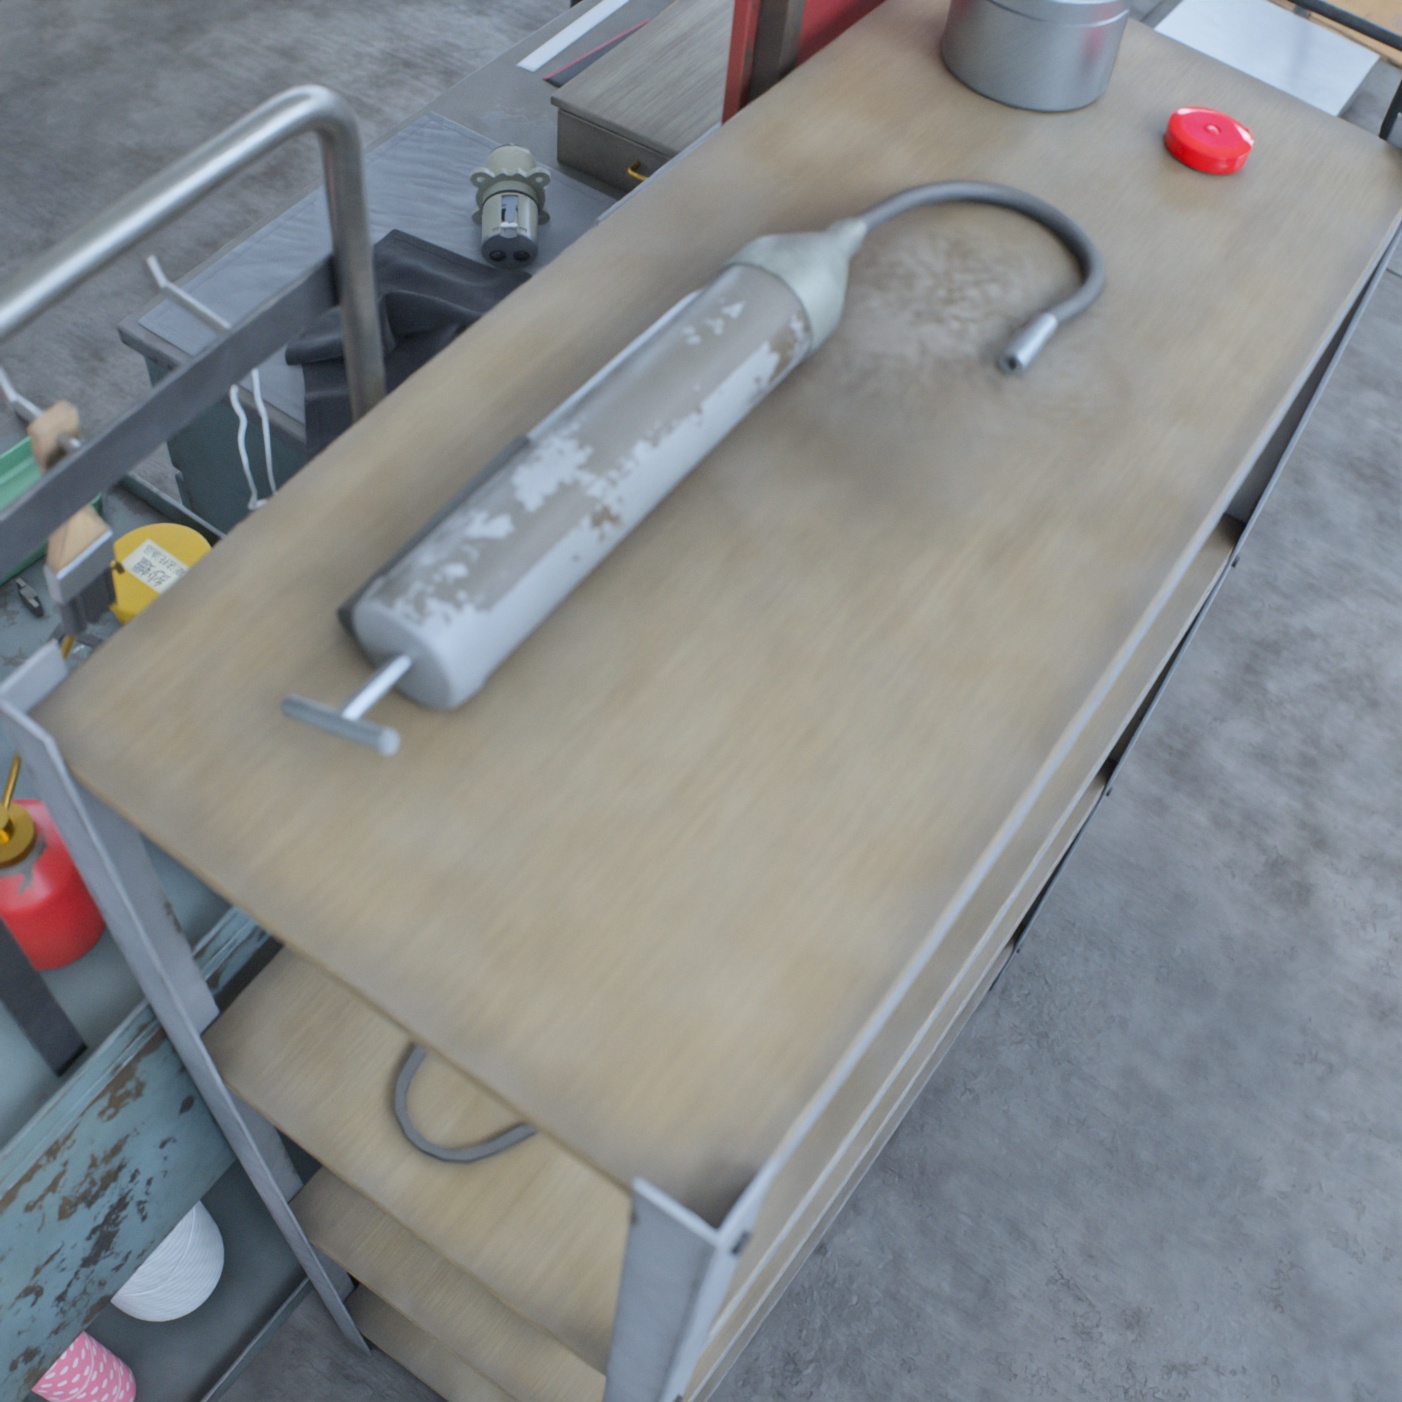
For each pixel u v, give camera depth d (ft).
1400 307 8.713
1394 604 7.421
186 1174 3.429
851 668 2.157
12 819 2.734
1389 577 7.517
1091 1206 5.670
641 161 4.243
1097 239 2.723
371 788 1.998
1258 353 2.592
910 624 2.207
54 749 1.946
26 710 2.023
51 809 2.171
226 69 9.128
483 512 2.029
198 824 1.949
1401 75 10.197
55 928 2.844
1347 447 8.004
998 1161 5.748
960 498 2.346
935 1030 4.361
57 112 8.819
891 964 1.916
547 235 4.227
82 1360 3.973
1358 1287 5.537
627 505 2.127
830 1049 1.848
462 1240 2.813
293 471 3.968
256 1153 3.289
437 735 2.049
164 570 3.373
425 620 1.926
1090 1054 6.013
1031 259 2.674
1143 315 2.618
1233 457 2.446
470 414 2.368
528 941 1.897
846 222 2.497
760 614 2.197
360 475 2.285
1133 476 2.402
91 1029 2.897
